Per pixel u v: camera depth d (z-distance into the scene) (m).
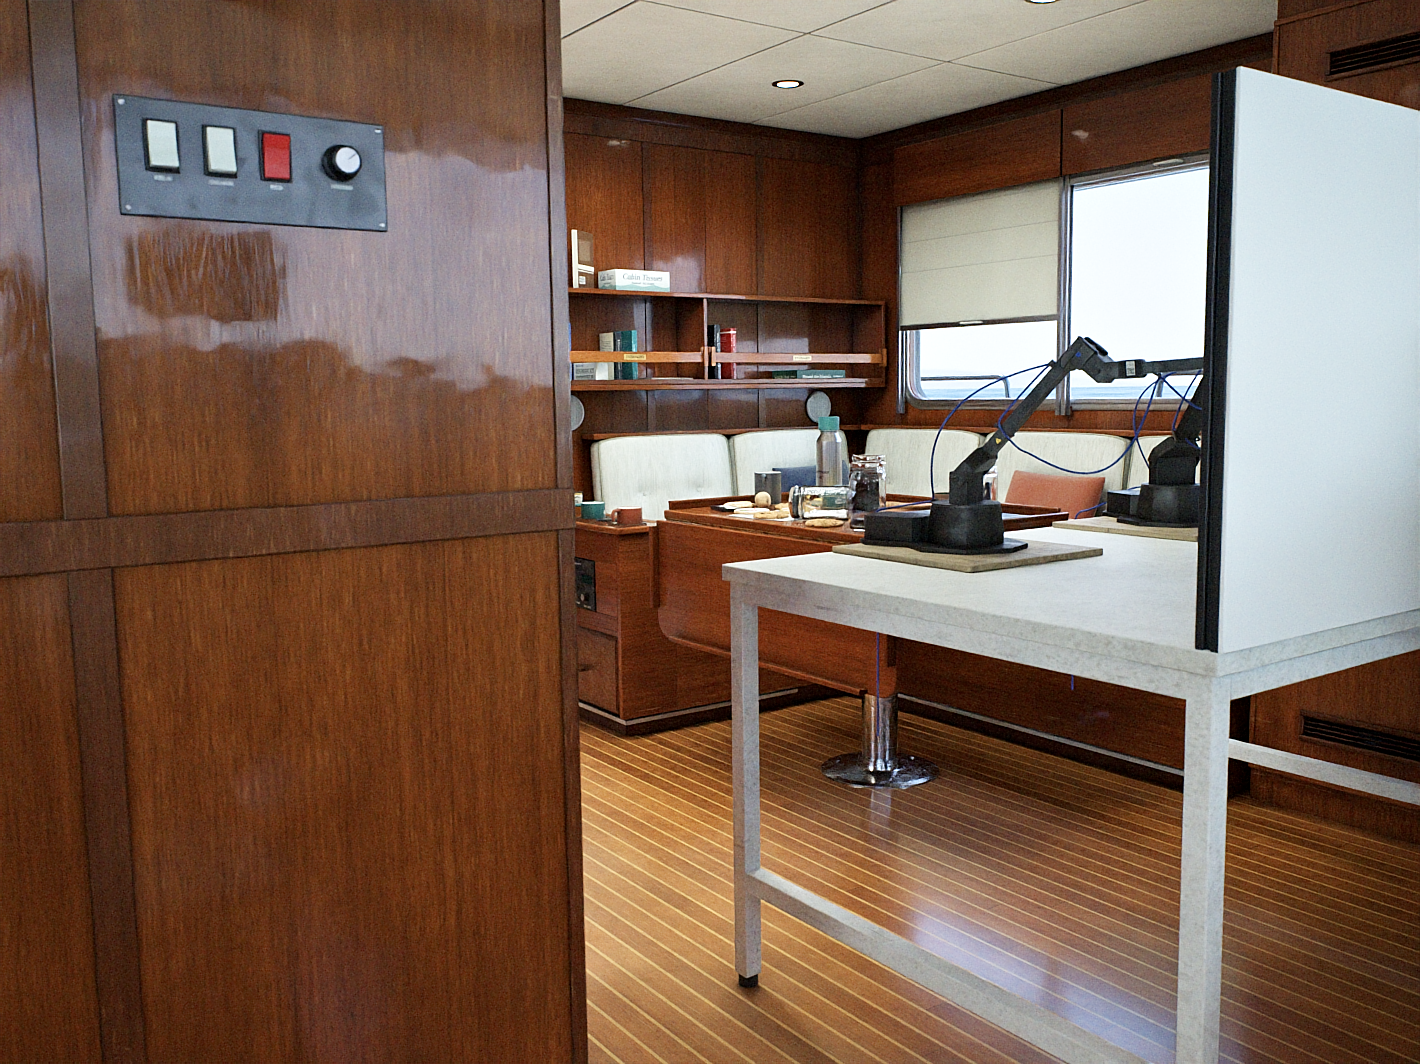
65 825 1.069
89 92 1.033
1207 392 1.367
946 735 3.801
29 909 1.058
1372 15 2.772
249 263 1.119
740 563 2.156
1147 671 1.470
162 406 1.086
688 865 2.784
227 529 1.121
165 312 1.081
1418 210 1.551
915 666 3.993
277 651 1.162
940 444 4.479
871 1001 2.154
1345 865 2.734
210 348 1.105
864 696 3.420
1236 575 1.380
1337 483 1.491
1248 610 1.400
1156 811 3.097
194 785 1.128
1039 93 4.151
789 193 4.713
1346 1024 2.056
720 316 4.575
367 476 1.198
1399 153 1.512
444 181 1.219
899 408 4.762
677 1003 2.156
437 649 1.255
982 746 3.679
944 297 4.540
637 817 3.104
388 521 1.208
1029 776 3.389
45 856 1.062
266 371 1.135
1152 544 2.340
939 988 1.800
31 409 1.028
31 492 1.033
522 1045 1.351
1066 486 3.900
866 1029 2.060
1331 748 2.977
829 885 2.661
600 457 4.216
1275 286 1.378
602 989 2.211
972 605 1.708
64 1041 1.082
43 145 1.014
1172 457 2.567
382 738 1.229
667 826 3.036
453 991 1.297
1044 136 4.080
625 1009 2.138
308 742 1.186
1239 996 2.155
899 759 3.431
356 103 1.163
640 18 3.271
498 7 1.236
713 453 4.456
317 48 1.138
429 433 1.231
